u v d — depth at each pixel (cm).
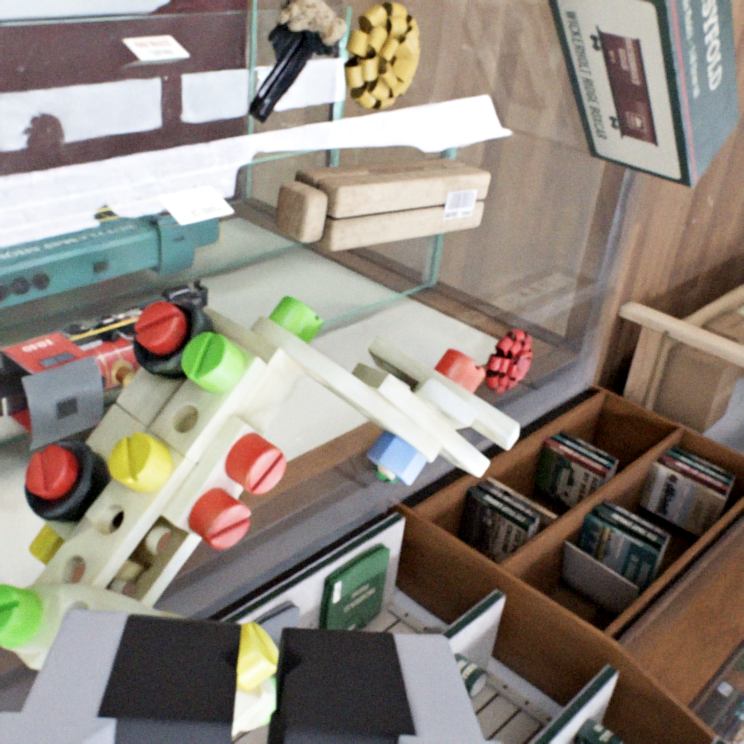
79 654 6.9
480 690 242.0
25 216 110.3
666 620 260.4
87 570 50.6
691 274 400.6
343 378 53.7
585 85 80.3
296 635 7.7
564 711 220.8
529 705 258.8
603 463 322.9
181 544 54.6
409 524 281.5
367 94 60.8
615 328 362.7
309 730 6.5
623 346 377.0
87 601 48.3
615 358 376.0
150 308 54.7
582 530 299.4
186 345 53.7
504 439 55.3
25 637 48.3
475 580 269.0
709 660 249.7
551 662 258.2
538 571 286.2
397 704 6.9
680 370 355.6
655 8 67.0
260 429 55.2
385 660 7.5
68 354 74.4
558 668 257.0
